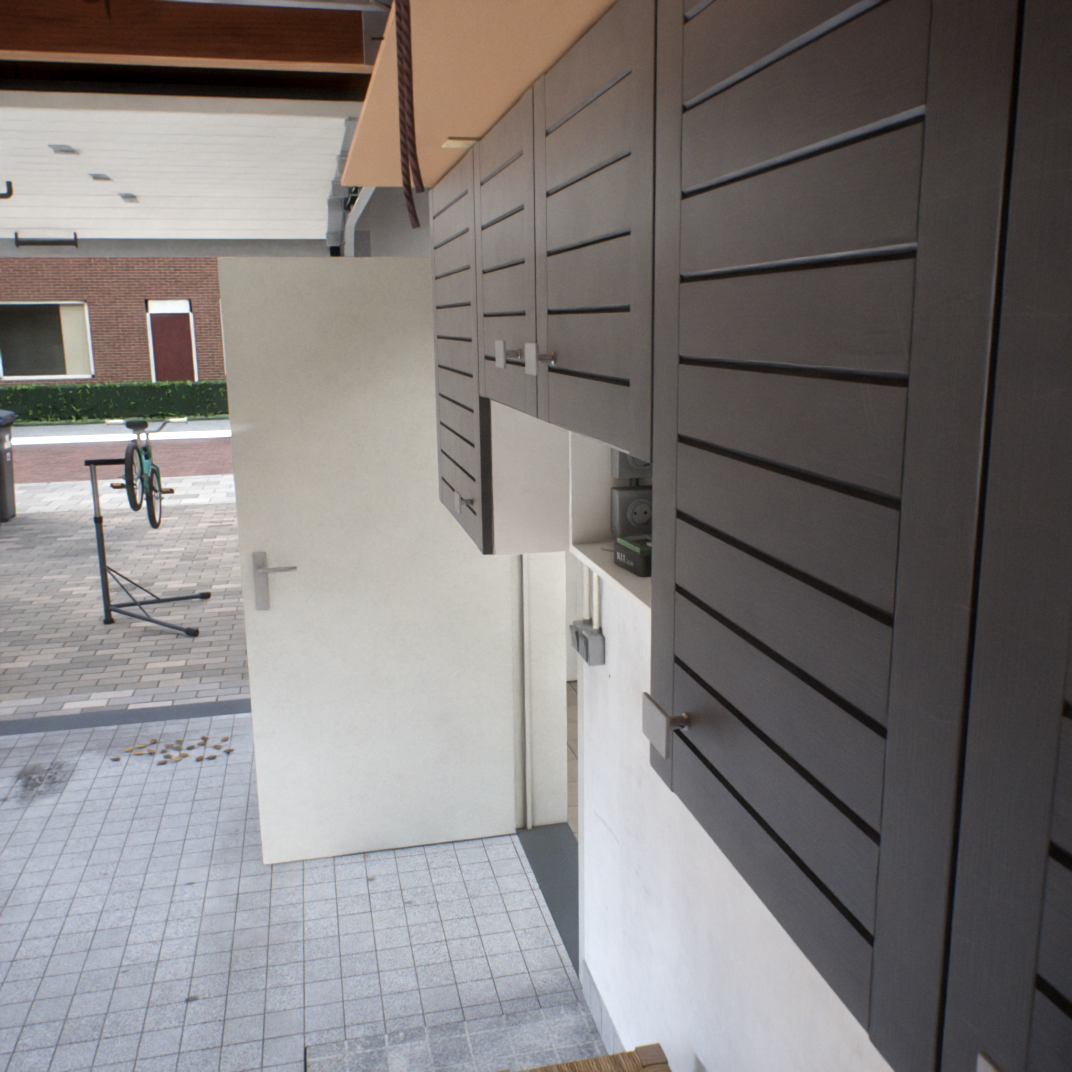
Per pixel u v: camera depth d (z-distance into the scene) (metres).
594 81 0.995
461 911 3.179
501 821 3.620
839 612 0.590
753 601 0.705
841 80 0.554
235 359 3.109
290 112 2.310
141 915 3.183
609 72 0.948
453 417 2.077
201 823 3.765
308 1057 2.558
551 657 3.588
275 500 3.220
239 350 3.106
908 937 0.539
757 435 0.683
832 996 1.384
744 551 0.716
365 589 3.342
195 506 10.364
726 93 0.699
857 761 0.580
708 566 0.782
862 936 0.587
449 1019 2.688
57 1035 2.649
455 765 3.538
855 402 0.559
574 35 1.062
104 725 4.704
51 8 2.046
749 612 0.713
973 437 0.462
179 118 2.310
